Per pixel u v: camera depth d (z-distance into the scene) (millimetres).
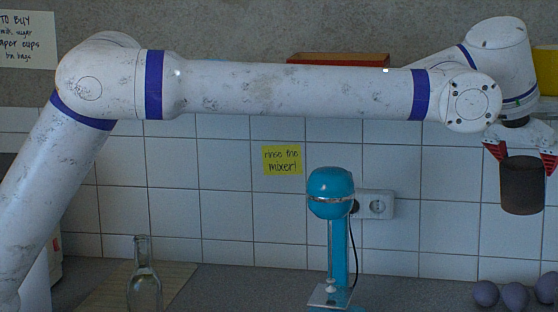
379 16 1788
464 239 1882
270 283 1913
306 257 1980
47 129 1299
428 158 1846
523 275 1876
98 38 1252
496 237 1864
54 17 1953
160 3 1887
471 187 1844
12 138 2060
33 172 1309
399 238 1915
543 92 1524
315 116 1215
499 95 1183
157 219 2038
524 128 1420
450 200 1863
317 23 1822
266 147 1922
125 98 1150
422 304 1790
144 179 2015
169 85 1149
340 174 1539
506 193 1494
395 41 1796
